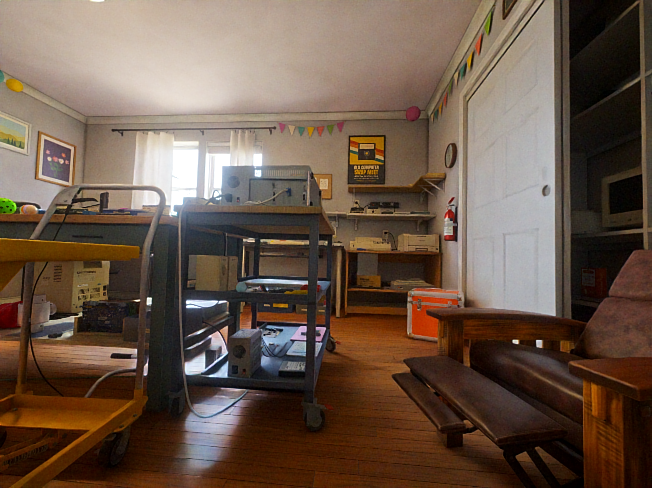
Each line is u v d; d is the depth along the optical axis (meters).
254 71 2.778
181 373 1.039
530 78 1.540
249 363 1.065
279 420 1.053
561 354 0.873
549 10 1.399
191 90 3.131
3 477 0.755
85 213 1.156
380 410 1.142
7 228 1.176
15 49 2.565
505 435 0.511
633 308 0.905
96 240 1.138
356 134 3.529
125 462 0.821
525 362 0.742
